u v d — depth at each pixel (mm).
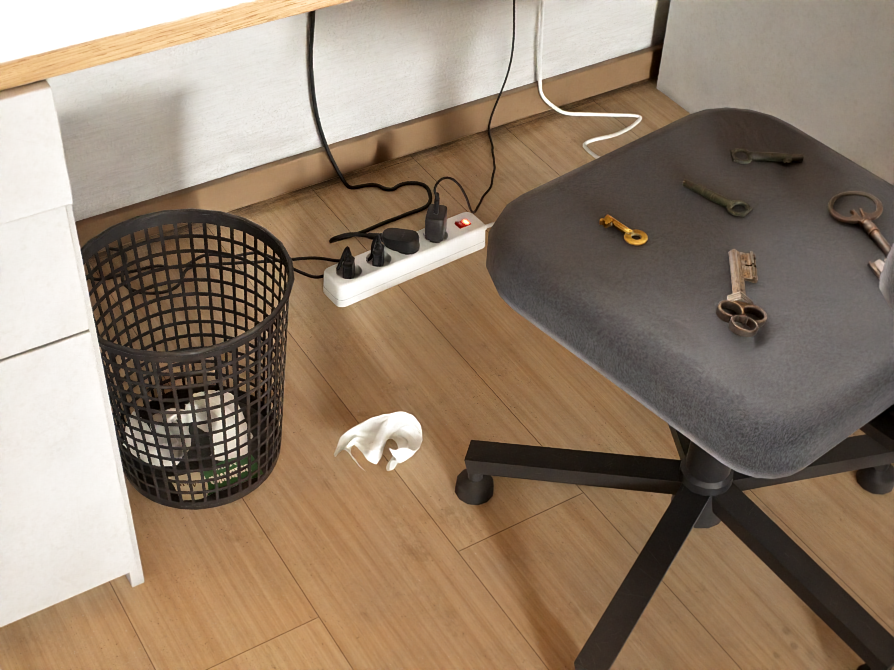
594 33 2352
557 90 2365
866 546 1652
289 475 1706
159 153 2003
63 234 1189
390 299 1975
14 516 1366
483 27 2202
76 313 1251
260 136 2087
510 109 2329
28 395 1280
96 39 1070
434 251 2009
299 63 2043
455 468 1726
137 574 1556
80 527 1429
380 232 2097
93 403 1332
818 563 1629
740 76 2240
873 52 1967
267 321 1480
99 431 1359
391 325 1931
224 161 2078
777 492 1714
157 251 2041
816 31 2053
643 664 1511
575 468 1602
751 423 1158
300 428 1770
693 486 1548
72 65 1071
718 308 1237
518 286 1317
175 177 2046
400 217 2121
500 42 2243
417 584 1584
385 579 1588
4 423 1284
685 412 1201
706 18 2266
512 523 1660
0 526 1364
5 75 1045
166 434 1541
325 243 2071
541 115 2369
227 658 1497
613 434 1782
